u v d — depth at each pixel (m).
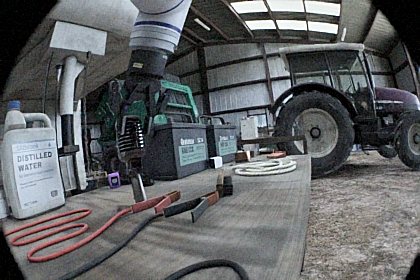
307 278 1.022
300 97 3.465
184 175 0.752
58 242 0.218
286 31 8.445
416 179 2.084
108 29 1.205
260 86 10.156
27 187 0.309
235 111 10.962
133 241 0.246
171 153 0.711
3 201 0.267
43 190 0.358
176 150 0.715
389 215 1.432
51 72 1.506
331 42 7.958
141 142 0.408
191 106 6.627
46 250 0.187
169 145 0.710
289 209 0.311
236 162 1.000
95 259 0.179
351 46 3.012
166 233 0.272
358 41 6.849
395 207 1.535
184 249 0.222
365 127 3.286
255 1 6.083
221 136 1.043
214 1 6.387
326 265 1.094
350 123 3.092
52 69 1.454
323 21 6.325
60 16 0.754
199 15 7.367
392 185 2.226
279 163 0.748
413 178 2.183
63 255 0.185
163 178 0.728
